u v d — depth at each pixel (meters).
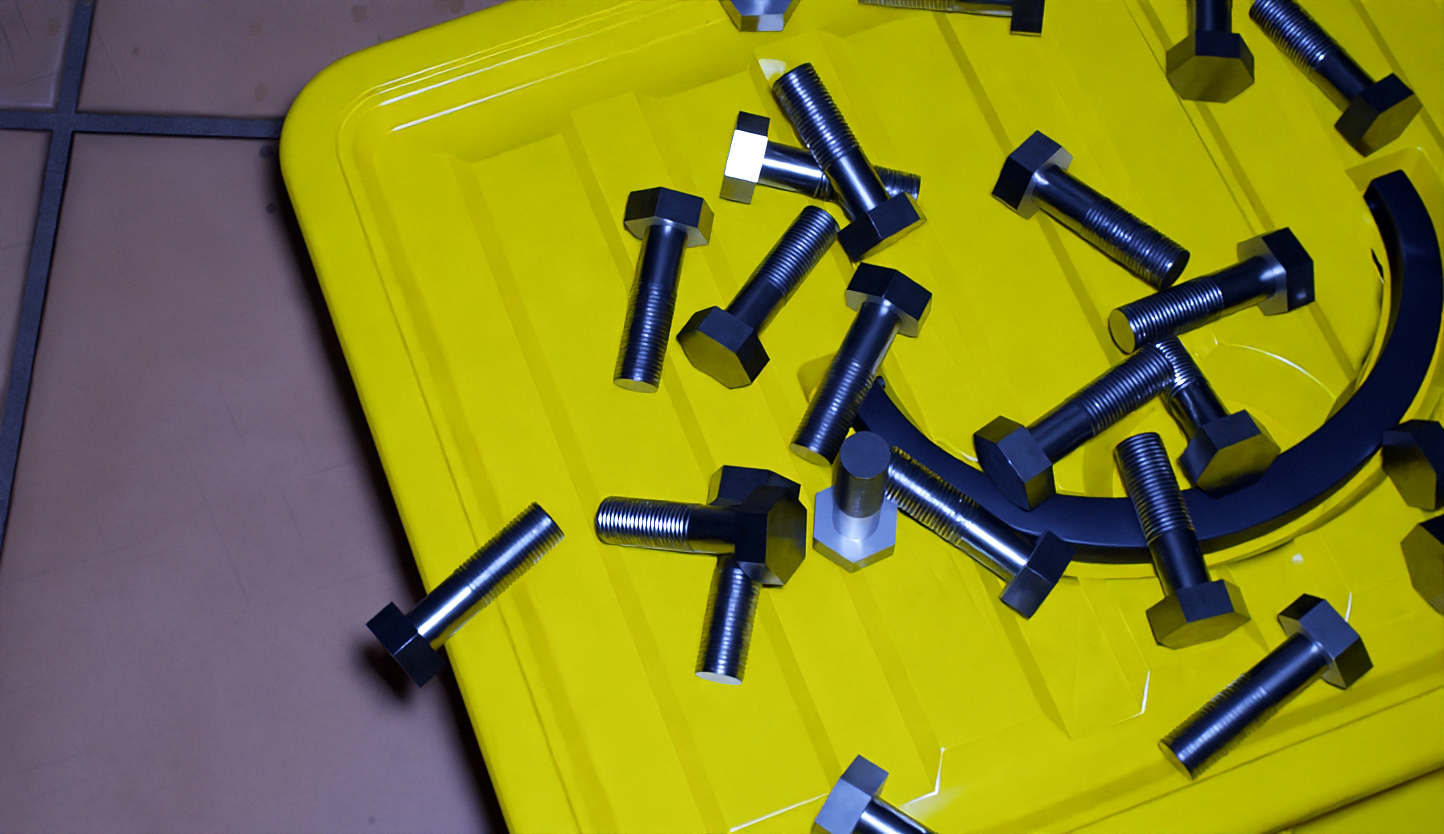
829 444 0.466
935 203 0.501
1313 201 0.502
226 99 0.701
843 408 0.468
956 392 0.485
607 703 0.459
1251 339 0.484
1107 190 0.504
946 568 0.465
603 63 0.523
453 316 0.497
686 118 0.512
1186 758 0.435
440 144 0.515
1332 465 0.467
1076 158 0.508
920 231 0.500
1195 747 0.435
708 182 0.505
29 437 0.664
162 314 0.676
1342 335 0.488
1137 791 0.442
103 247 0.685
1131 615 0.459
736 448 0.481
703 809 0.448
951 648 0.457
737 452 0.481
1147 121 0.508
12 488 0.660
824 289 0.493
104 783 0.626
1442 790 0.515
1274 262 0.473
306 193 0.502
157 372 0.669
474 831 0.616
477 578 0.452
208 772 0.625
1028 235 0.496
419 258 0.503
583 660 0.463
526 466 0.481
